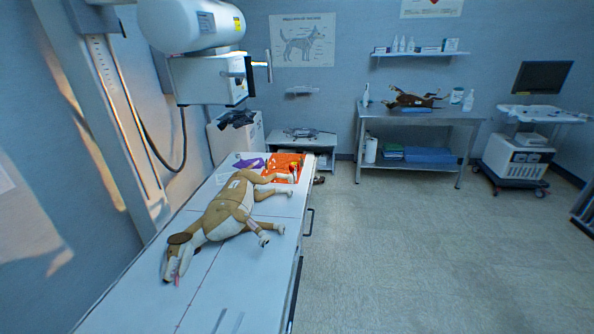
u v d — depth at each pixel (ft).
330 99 10.431
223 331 2.697
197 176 7.327
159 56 5.309
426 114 8.458
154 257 3.616
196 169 7.259
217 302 2.988
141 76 5.090
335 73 9.910
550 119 7.447
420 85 9.695
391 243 7.117
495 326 5.093
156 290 3.150
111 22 3.306
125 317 2.860
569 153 9.659
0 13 2.944
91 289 4.209
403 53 8.708
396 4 8.564
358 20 8.941
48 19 2.989
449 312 5.367
